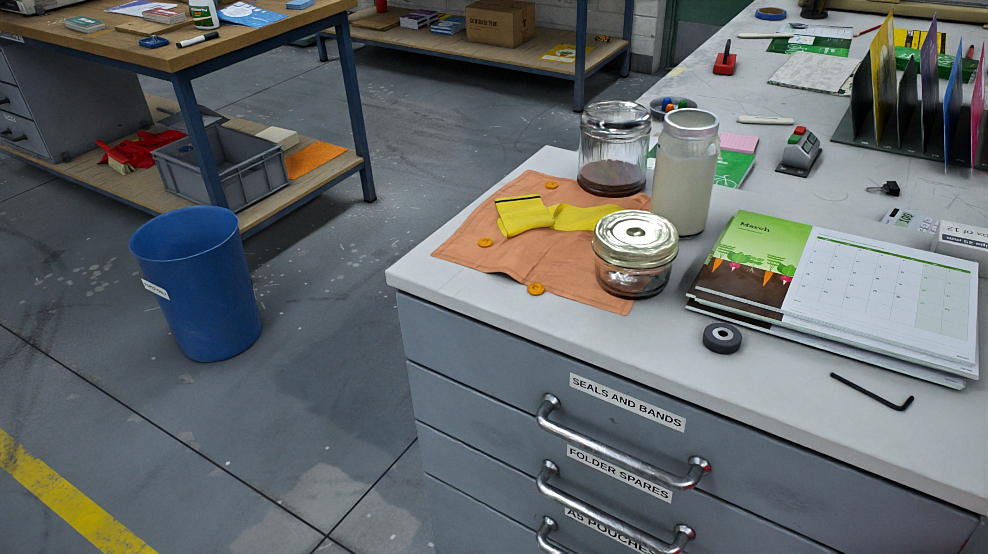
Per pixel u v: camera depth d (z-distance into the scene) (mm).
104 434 1922
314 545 1609
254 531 1646
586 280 911
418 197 2965
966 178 1292
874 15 2165
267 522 1665
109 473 1809
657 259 825
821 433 685
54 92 2791
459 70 4279
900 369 741
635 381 805
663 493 870
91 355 2202
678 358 782
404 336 1014
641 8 3900
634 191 1087
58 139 2857
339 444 1856
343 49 2555
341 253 2629
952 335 750
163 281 1945
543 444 960
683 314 846
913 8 2101
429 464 1176
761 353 783
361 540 1614
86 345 2244
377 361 2120
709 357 781
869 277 842
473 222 1045
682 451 811
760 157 1399
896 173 1320
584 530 1014
